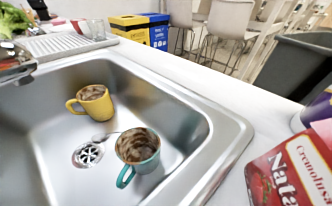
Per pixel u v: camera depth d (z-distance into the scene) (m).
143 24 1.244
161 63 0.334
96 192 0.245
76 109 0.403
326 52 0.485
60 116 0.379
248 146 0.161
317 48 0.503
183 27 1.425
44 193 0.234
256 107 0.215
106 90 0.340
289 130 0.179
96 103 0.318
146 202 0.116
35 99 0.315
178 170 0.138
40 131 0.348
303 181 0.072
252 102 0.224
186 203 0.113
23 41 0.448
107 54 0.376
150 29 1.332
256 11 1.523
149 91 0.285
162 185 0.127
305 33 0.706
